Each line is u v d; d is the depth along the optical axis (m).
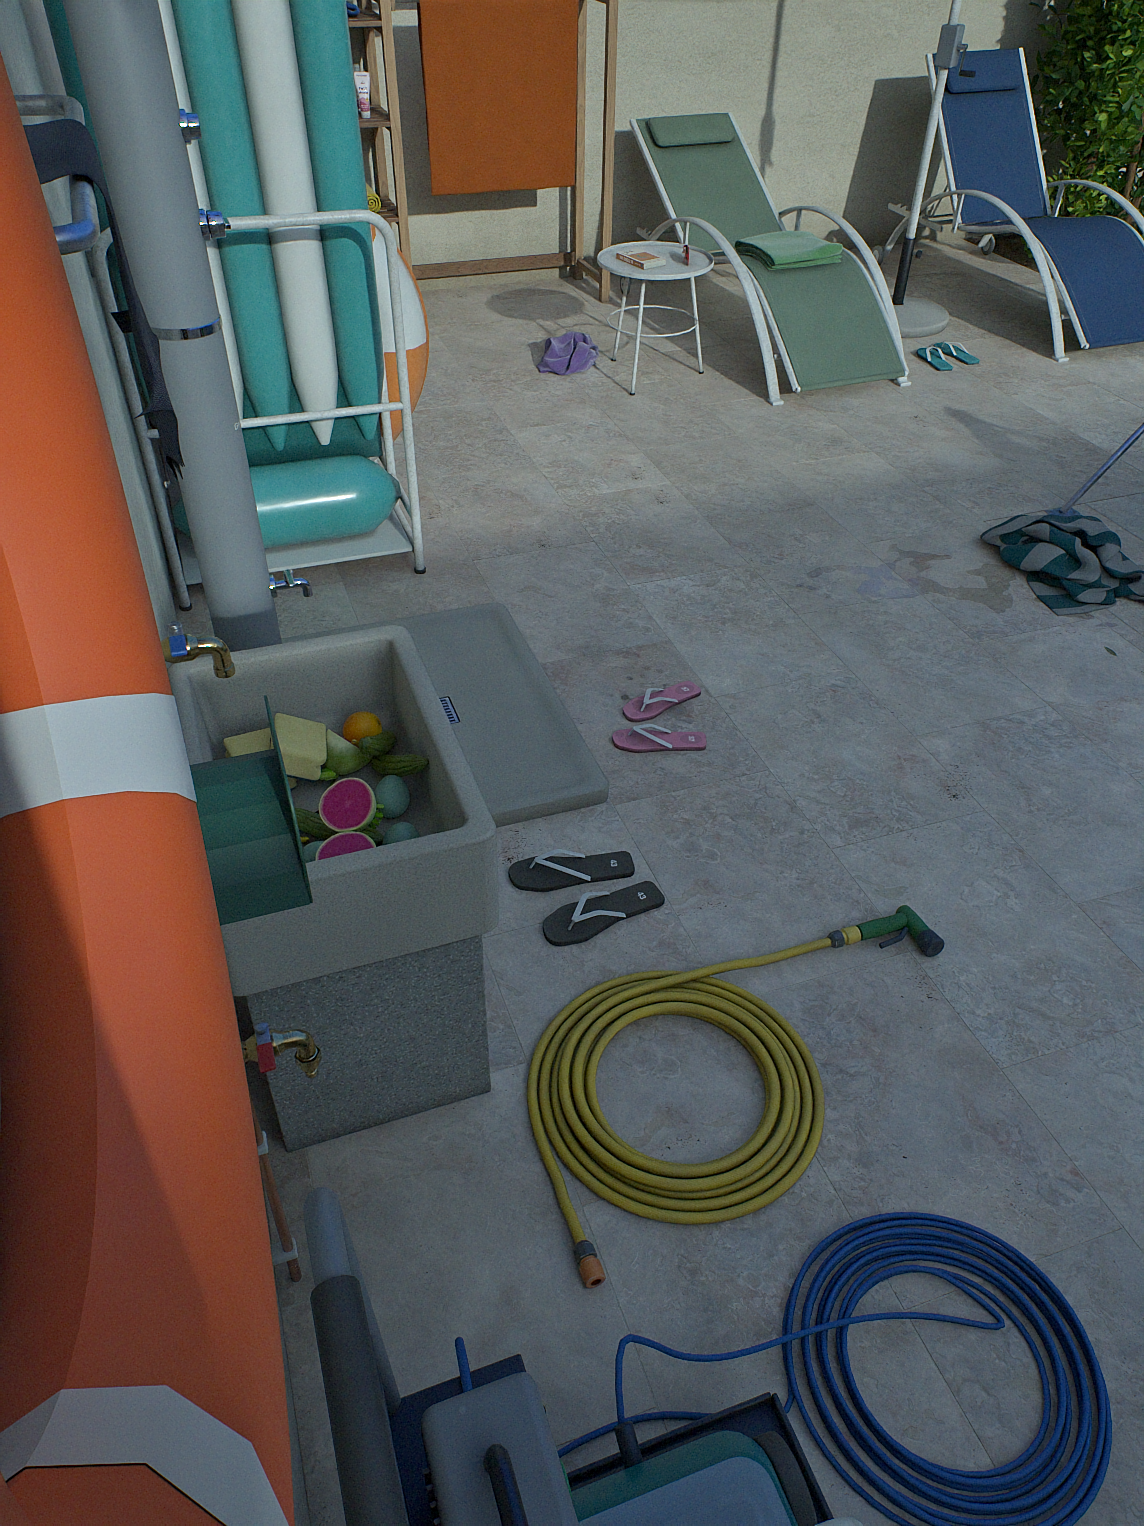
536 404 4.465
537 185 5.097
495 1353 1.654
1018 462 4.084
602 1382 1.625
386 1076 1.863
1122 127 5.639
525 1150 1.907
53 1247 0.349
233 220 2.680
